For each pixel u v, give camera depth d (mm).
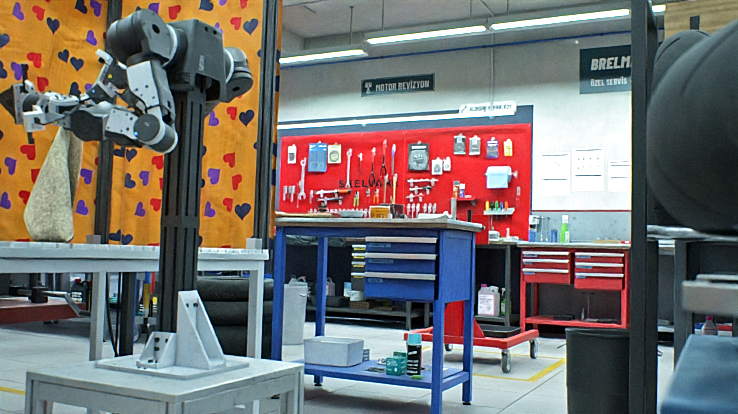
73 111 1398
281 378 1587
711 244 2404
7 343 5100
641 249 1947
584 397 2650
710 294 533
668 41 2002
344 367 3506
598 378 2616
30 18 2440
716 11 2434
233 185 2483
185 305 1527
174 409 1273
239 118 2488
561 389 3989
